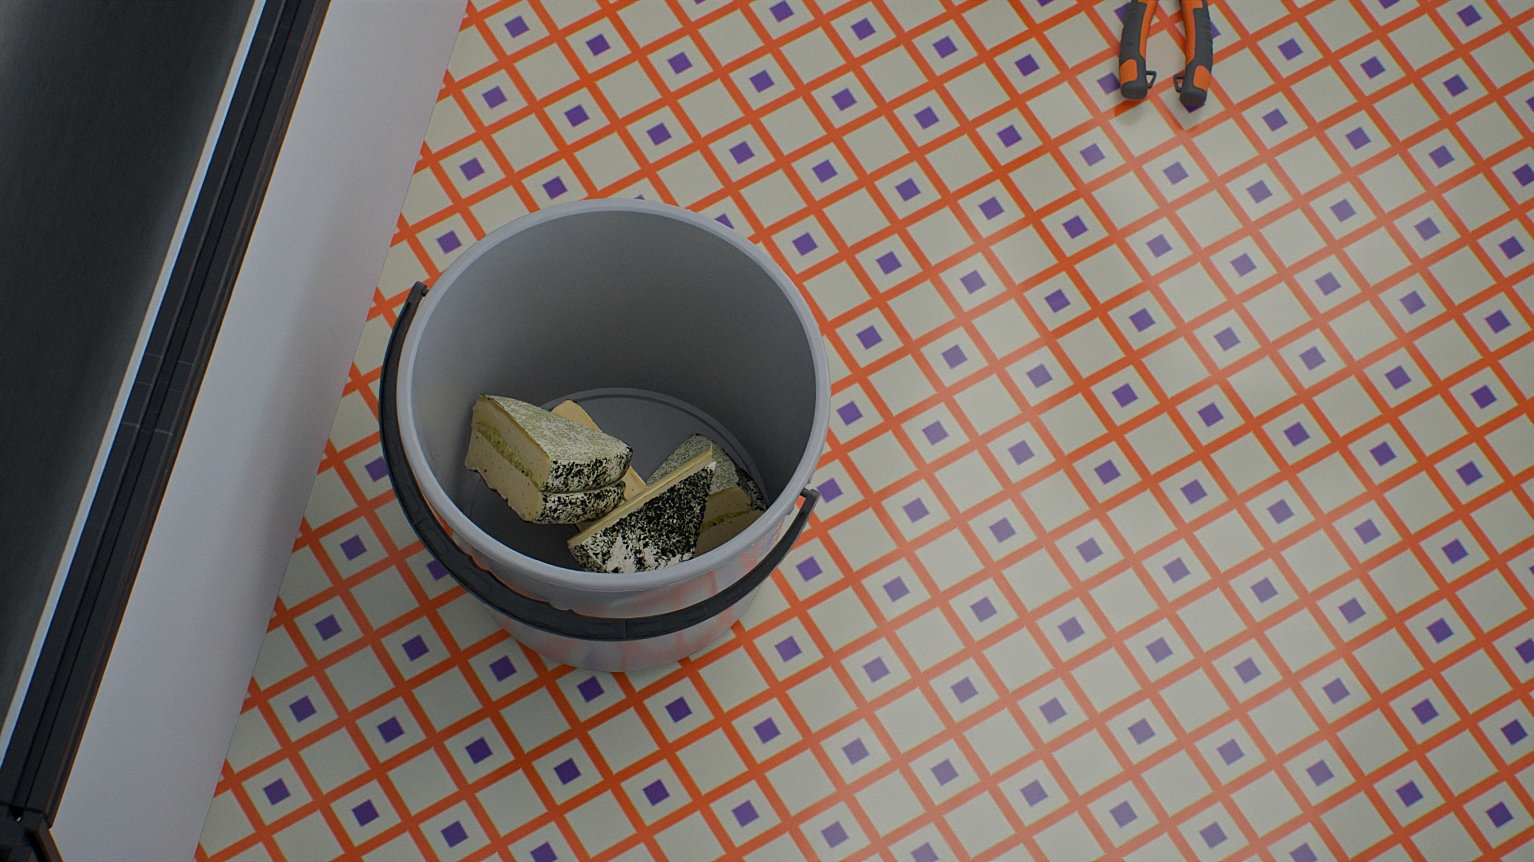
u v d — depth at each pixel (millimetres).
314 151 2529
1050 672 2748
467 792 2701
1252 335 2860
